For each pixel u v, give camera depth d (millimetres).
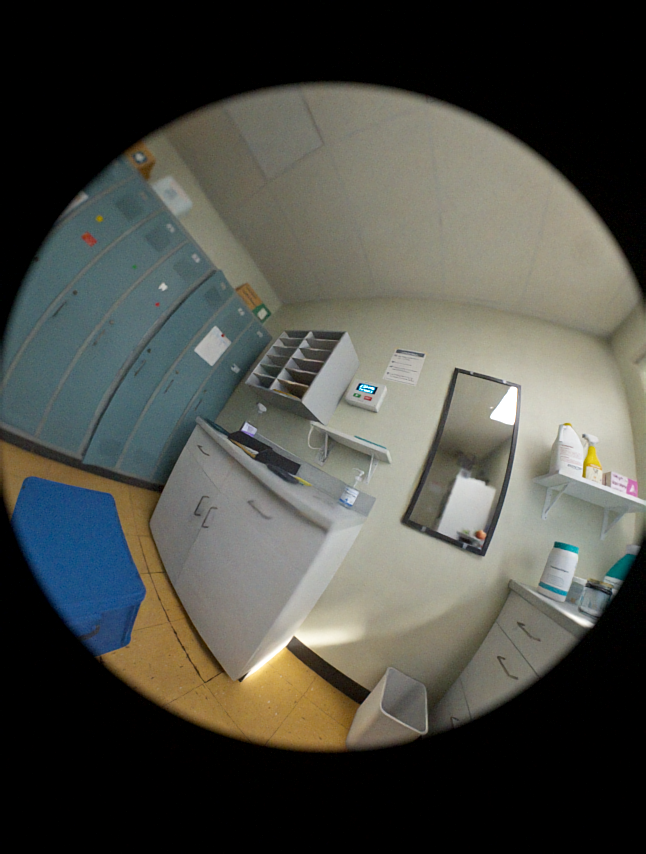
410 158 496
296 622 568
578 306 595
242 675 323
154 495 1220
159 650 290
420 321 1259
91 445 733
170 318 984
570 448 452
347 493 791
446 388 964
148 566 617
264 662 452
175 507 766
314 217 1074
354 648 531
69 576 180
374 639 532
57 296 408
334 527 481
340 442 1039
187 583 540
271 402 1331
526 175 293
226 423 1567
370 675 436
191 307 1092
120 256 607
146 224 627
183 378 1286
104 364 770
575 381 622
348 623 607
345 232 1120
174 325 1041
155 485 1268
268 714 240
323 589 697
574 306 616
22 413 376
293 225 1195
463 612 468
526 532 510
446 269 1031
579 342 666
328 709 312
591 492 358
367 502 847
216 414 1631
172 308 1034
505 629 318
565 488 430
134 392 957
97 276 551
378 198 789
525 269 688
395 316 1379
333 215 1014
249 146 591
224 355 1527
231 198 1029
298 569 460
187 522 690
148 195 528
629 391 399
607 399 488
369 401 1038
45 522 217
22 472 331
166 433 1270
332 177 741
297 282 1843
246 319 1576
